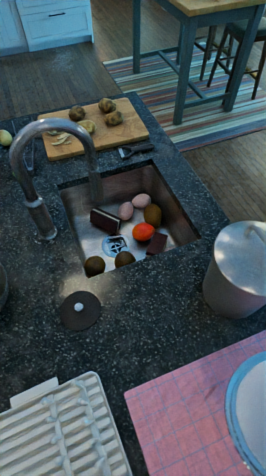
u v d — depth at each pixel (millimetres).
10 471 503
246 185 2171
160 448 543
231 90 2538
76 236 1050
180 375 614
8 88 3028
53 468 523
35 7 3115
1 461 512
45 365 631
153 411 577
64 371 623
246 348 643
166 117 2675
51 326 679
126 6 4316
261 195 2111
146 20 4000
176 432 557
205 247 798
